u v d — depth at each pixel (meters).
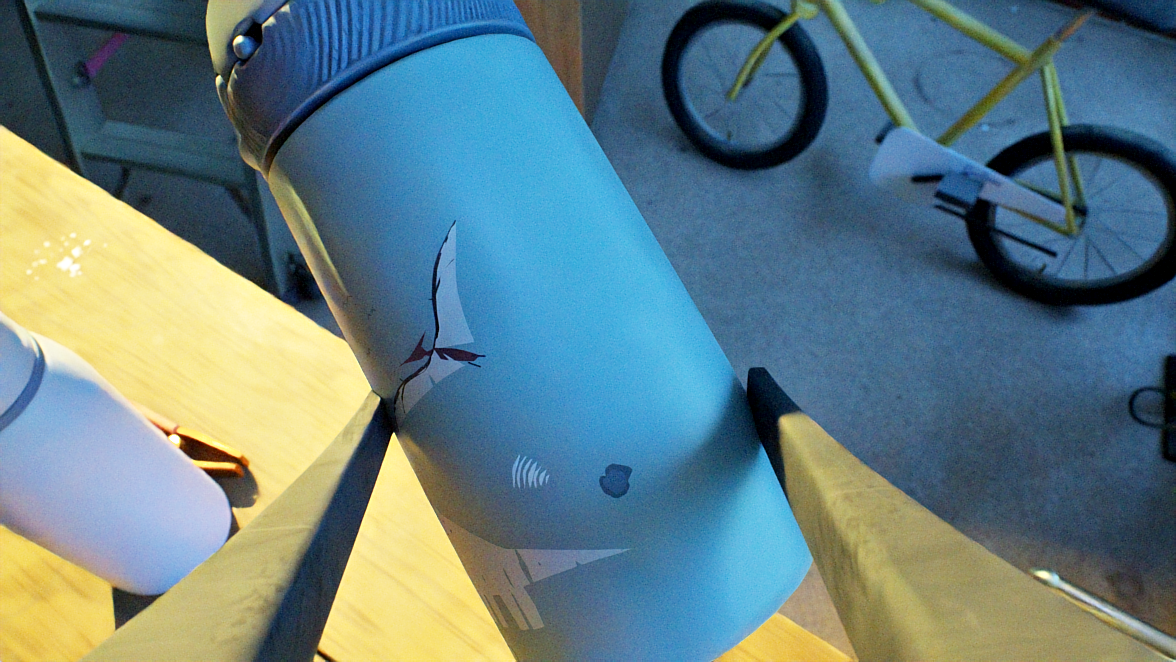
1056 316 1.589
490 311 0.136
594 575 0.136
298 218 0.150
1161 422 1.453
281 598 0.099
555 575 0.138
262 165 0.155
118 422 0.344
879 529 0.105
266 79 0.143
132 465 0.353
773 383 0.151
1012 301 1.612
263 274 1.679
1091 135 1.344
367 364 0.152
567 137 0.150
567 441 0.135
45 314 0.538
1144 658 0.082
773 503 0.147
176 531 0.395
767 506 0.146
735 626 0.136
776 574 0.141
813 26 2.139
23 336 0.303
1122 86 1.982
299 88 0.140
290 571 0.103
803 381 1.512
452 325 0.137
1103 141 1.336
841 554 0.107
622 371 0.138
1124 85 1.985
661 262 0.156
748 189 1.799
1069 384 1.500
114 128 1.515
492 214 0.137
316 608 0.109
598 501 0.135
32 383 0.300
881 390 1.499
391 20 0.139
